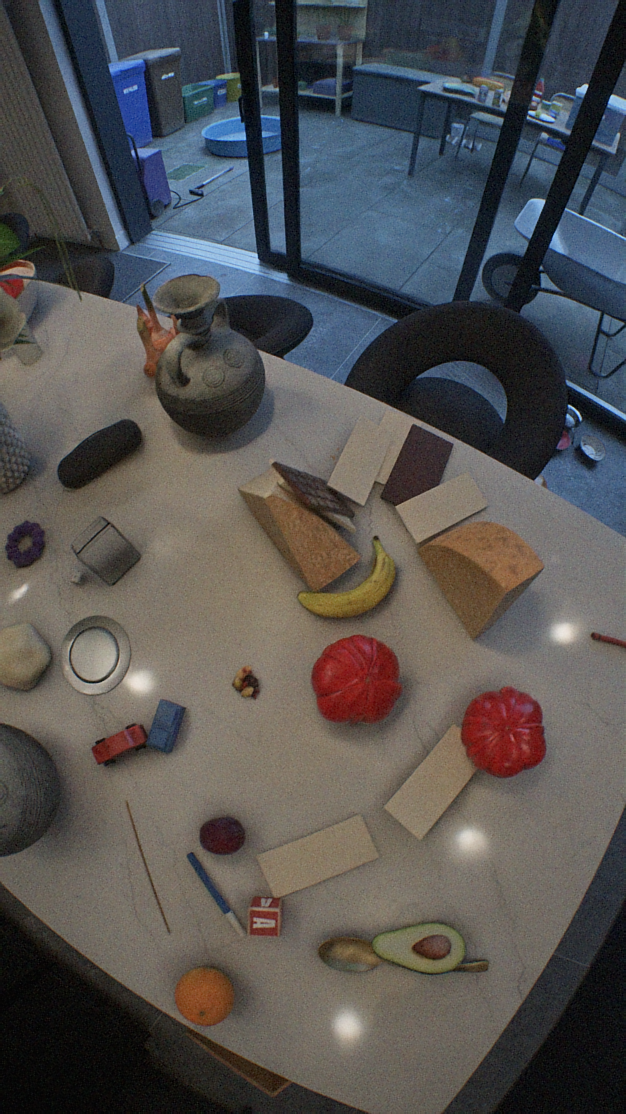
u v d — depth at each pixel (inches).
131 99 105.01
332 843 19.25
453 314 37.40
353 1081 14.35
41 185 77.62
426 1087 13.99
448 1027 15.42
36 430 28.49
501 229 97.64
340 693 19.30
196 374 21.77
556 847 18.82
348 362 76.87
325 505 21.57
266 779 20.66
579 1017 35.83
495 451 37.77
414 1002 16.12
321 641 23.11
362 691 19.32
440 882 18.56
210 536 25.27
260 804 20.21
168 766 20.85
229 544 25.08
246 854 19.29
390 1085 14.16
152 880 18.69
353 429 26.28
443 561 22.24
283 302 42.40
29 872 18.45
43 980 36.48
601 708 21.36
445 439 27.53
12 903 45.42
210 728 21.56
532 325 34.85
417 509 25.04
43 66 49.55
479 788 20.22
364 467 25.89
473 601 20.97
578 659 22.41
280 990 16.58
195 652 22.94
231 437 27.68
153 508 25.97
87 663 22.52
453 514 25.17
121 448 26.22
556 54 85.76
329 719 19.67
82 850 19.10
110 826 19.64
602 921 43.60
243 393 23.22
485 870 18.65
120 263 91.54
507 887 18.23
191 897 18.42
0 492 25.85
